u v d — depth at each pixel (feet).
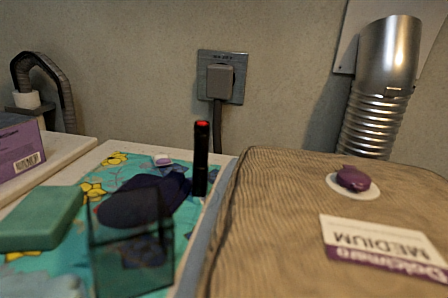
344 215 1.116
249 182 1.305
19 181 1.518
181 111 2.360
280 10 1.935
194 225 1.264
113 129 2.552
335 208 1.155
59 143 1.973
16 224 1.068
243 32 2.032
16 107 2.350
